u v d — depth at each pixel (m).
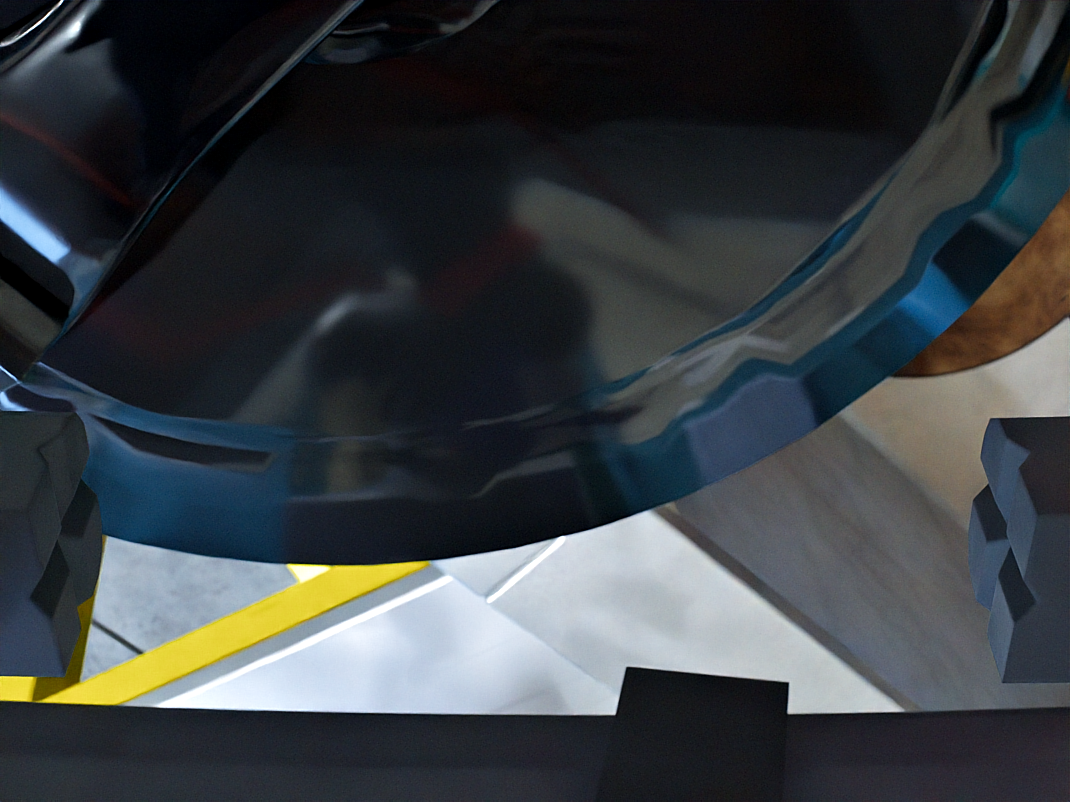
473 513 0.268
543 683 0.808
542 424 0.257
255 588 1.682
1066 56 0.233
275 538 0.268
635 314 0.246
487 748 0.094
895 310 0.254
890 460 0.877
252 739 0.095
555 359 0.249
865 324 0.255
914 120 0.233
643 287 0.244
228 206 0.231
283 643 0.790
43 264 0.207
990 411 0.870
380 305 0.242
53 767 0.092
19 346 0.208
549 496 0.267
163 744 0.094
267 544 0.269
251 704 0.801
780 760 0.091
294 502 0.263
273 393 0.248
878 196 0.239
